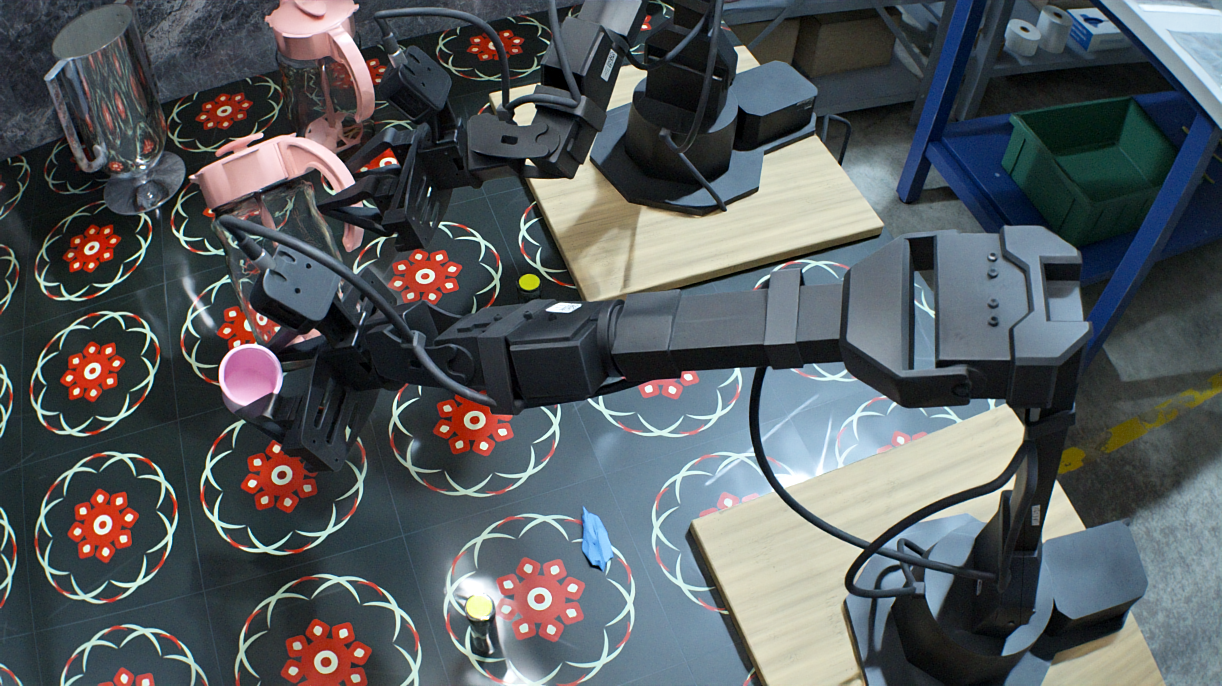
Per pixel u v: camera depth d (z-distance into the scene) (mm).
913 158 2098
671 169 1068
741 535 828
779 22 1952
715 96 1015
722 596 804
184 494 848
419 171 734
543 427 910
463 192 1098
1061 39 2296
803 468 890
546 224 1070
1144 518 1695
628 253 1025
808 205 1081
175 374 931
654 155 1058
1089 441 1809
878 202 2204
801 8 1948
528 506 858
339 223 1064
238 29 1165
